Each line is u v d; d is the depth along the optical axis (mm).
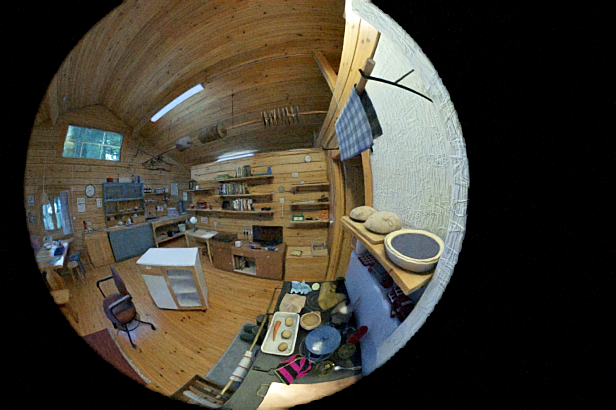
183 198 4733
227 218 2674
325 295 556
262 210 2190
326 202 1773
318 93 1684
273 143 3263
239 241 2251
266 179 2343
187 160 4420
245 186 2325
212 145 3553
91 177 1540
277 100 2038
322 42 748
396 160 319
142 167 3113
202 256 2856
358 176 1307
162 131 2930
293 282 773
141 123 2340
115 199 2061
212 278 1984
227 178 2397
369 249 282
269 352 231
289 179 2182
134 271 1650
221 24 716
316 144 2568
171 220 3508
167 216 3755
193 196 3048
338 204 1461
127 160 2604
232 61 1281
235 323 979
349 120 270
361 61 270
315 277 1575
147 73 1265
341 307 341
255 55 1141
